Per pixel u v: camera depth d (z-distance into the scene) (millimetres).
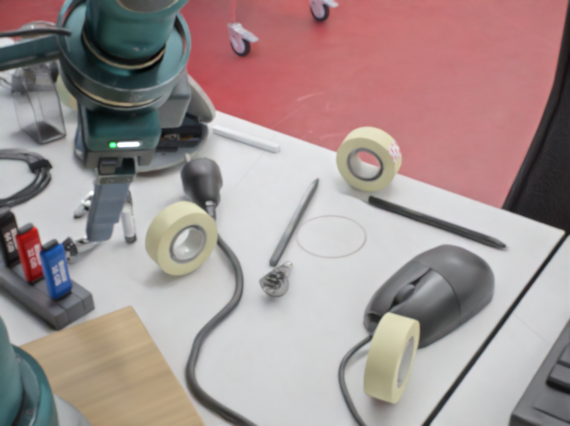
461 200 744
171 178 781
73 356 571
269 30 3281
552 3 3455
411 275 609
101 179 486
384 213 730
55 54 429
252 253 687
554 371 540
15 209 744
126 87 427
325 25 3312
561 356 552
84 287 656
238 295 636
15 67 429
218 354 594
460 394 560
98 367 563
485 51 3093
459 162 2477
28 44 428
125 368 561
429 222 712
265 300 640
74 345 580
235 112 2748
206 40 3215
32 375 419
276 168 792
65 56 424
